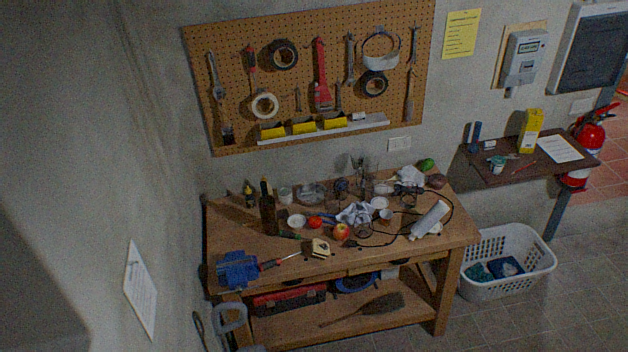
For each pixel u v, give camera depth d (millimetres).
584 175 2443
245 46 1778
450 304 2379
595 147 2319
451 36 1943
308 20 1760
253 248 2000
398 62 1954
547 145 2300
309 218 2045
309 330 2382
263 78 1880
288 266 1912
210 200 2257
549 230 2968
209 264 1946
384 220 2021
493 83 2131
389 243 1963
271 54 1759
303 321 2425
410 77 1988
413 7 1808
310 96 1978
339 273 2044
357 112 2029
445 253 2101
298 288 2375
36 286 689
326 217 2119
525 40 1935
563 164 2183
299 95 1946
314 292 2413
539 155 2245
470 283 2526
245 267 1775
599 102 2332
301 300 2442
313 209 2164
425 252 1974
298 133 1991
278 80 1899
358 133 2157
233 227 2105
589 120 2280
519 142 2257
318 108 1978
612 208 3248
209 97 1889
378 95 1984
